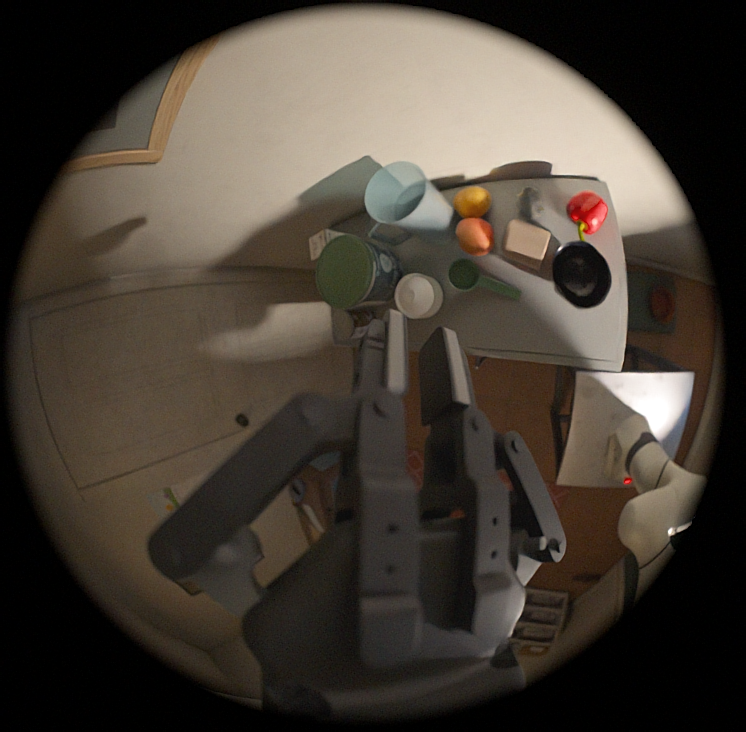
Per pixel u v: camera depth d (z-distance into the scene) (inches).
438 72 4.06
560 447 25.30
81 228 6.73
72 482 13.08
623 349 10.05
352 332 21.78
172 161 7.32
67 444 14.10
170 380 32.28
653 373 10.94
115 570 13.95
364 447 2.03
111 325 22.26
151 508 26.99
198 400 37.05
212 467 39.43
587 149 5.25
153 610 16.27
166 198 11.02
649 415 11.41
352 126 8.91
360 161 13.04
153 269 26.25
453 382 2.90
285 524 55.10
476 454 2.32
